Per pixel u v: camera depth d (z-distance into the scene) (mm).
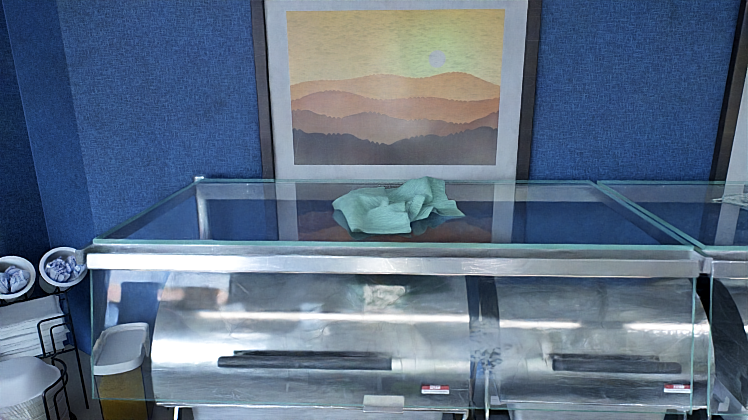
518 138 1214
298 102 1217
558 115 1209
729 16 1132
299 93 1211
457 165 1241
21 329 1189
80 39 1212
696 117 1195
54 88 1288
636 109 1196
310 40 1176
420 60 1177
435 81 1188
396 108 1210
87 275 1432
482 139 1220
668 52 1158
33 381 1089
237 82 1222
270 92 1214
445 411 922
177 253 778
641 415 985
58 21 1205
